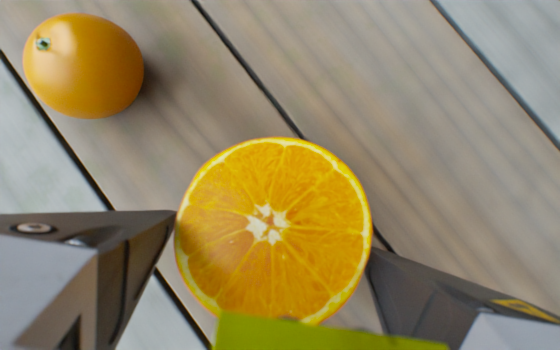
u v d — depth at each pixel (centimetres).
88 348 6.1
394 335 9.3
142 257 8.5
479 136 17.2
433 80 17.5
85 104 14.1
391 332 9.5
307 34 17.8
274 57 17.7
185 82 17.7
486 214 16.8
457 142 17.2
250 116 17.5
